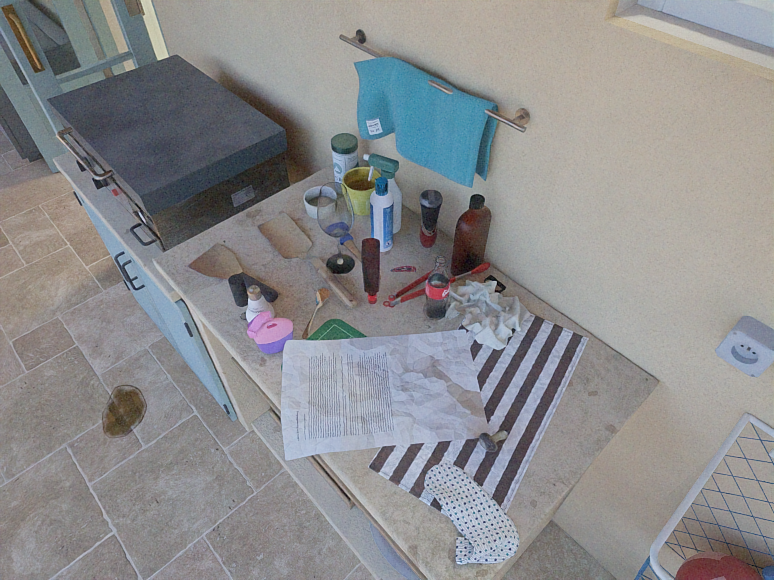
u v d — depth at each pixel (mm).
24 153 3002
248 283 1222
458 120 1031
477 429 1000
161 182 1344
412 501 917
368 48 1156
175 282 1252
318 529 1743
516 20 895
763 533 1085
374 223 1250
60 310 2352
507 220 1168
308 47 1390
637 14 802
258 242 1340
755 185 749
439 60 1071
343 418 1020
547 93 924
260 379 1079
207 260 1284
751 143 725
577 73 862
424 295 1224
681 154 805
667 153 820
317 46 1358
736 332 842
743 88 698
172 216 1412
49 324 2301
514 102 987
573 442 987
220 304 1208
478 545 846
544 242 1118
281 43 1477
